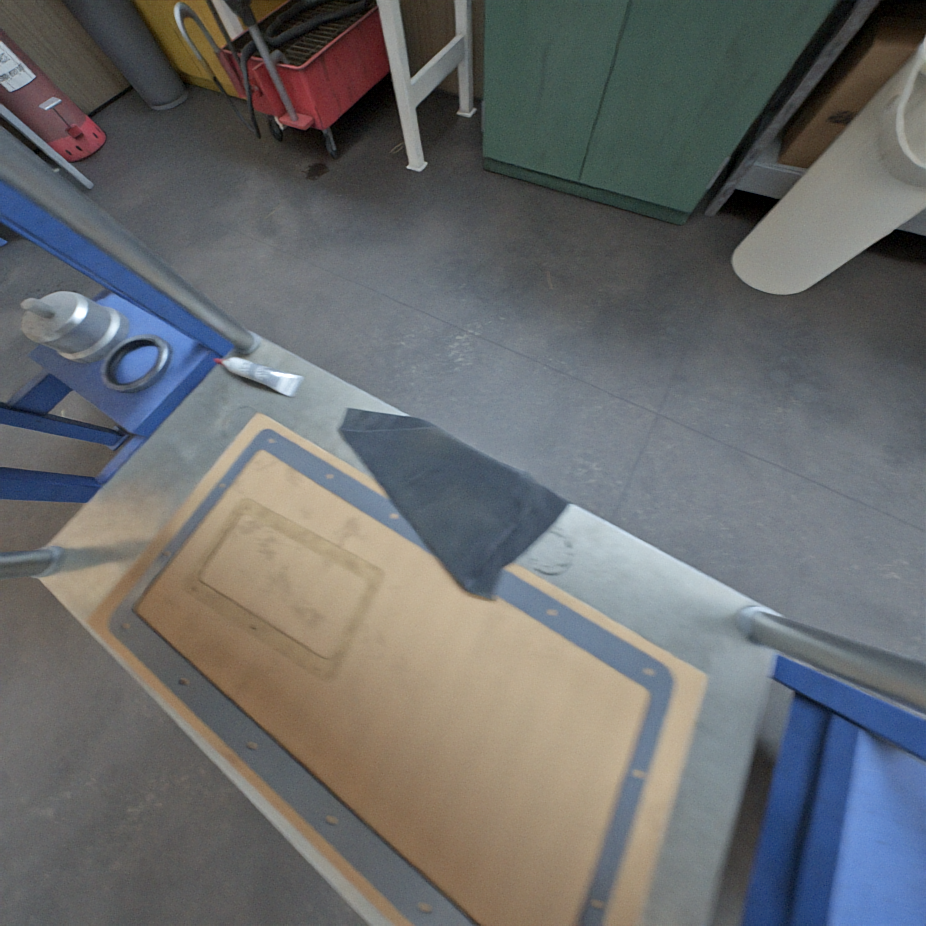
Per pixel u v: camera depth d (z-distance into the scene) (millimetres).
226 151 1054
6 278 916
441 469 333
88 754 500
